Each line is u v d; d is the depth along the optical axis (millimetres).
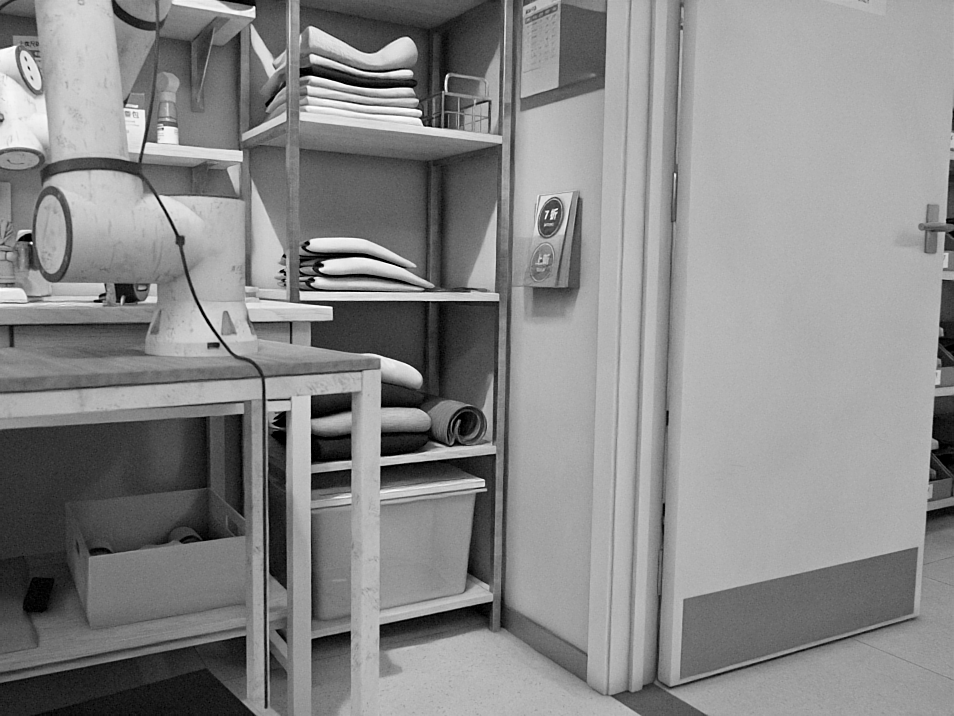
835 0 1893
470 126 2228
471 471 2280
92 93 1043
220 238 1131
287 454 1542
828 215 1943
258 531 1437
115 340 1353
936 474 3075
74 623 1493
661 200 1760
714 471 1839
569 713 1731
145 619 1510
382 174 2277
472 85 2212
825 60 1895
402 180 2308
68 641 1419
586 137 1819
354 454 1159
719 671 1902
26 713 1685
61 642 1415
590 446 1841
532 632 2037
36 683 1810
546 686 1845
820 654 2026
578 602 1895
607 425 1768
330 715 1705
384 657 1973
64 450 1935
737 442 1865
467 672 1905
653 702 1782
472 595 2100
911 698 1813
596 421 1799
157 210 1075
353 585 1176
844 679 1898
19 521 1899
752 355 1864
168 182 2000
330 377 1104
